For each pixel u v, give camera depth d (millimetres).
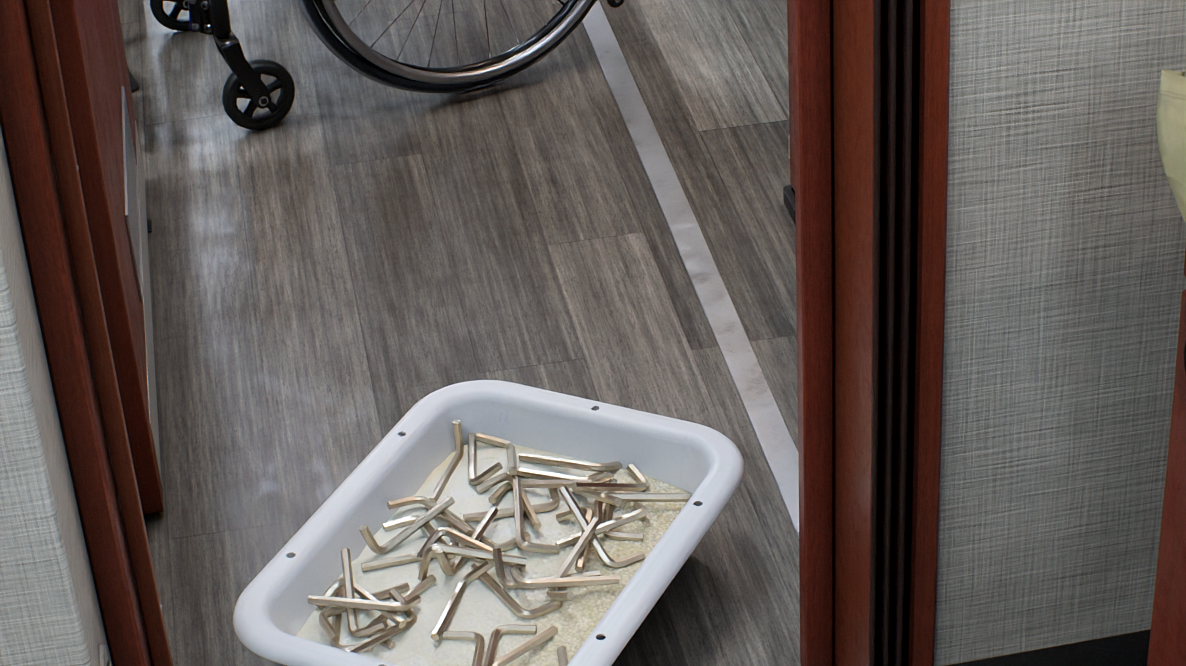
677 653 2983
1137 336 2608
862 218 2481
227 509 3274
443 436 3200
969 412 2620
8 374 2211
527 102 4212
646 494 3076
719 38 4383
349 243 3844
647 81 4256
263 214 3936
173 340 3634
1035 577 2761
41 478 2276
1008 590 2764
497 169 4019
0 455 2254
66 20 2862
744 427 3374
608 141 4080
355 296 3711
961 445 2642
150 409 3266
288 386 3515
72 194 2404
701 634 3010
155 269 3810
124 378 3135
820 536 2800
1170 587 2527
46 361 2414
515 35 4258
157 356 3600
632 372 3501
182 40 4498
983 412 2624
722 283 3686
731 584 3089
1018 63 2404
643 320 3614
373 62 4114
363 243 3842
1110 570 2777
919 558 2699
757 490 3252
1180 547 2481
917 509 2662
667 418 3146
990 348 2581
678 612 3048
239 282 3763
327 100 4260
